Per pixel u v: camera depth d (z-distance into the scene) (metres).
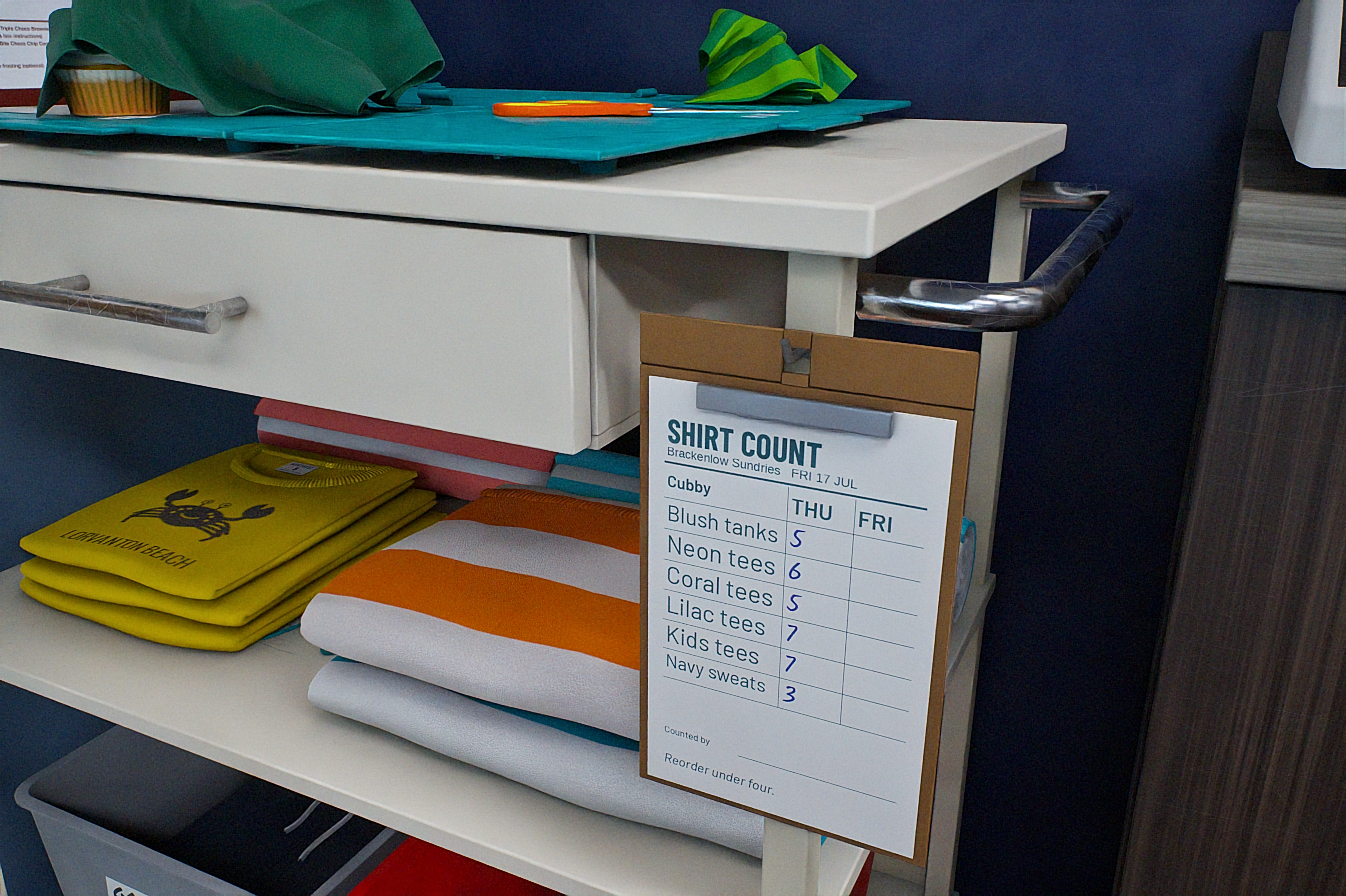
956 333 1.004
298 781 0.738
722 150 0.656
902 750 0.505
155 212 0.623
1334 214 0.447
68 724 1.159
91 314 0.609
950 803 1.083
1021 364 0.986
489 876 1.034
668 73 1.053
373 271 0.565
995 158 0.645
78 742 1.174
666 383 0.504
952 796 1.080
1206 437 0.514
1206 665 0.546
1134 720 1.038
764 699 0.531
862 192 0.474
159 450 1.208
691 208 0.473
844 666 0.505
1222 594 0.532
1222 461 0.514
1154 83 0.874
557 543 0.816
